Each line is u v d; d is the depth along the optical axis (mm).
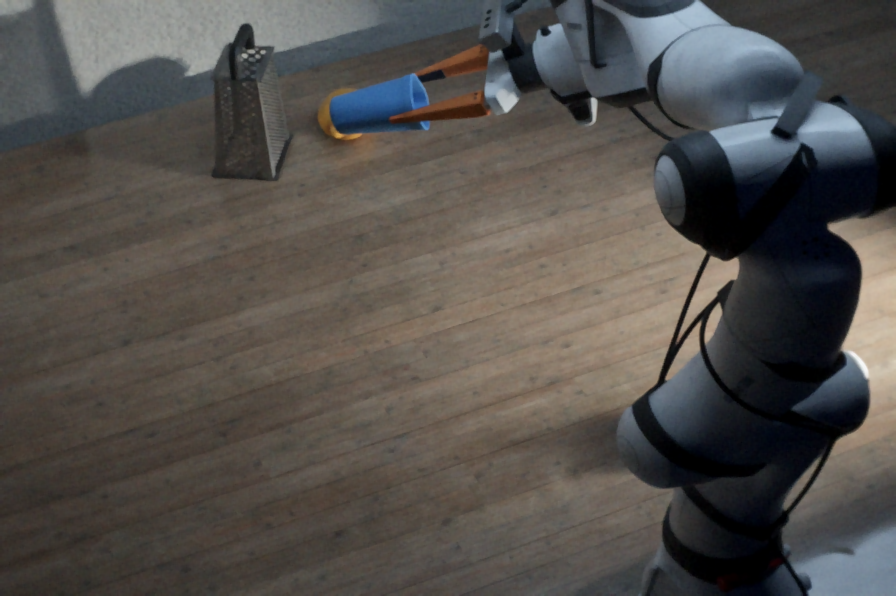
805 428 1757
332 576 2043
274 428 2209
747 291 1580
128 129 2640
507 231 2476
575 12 1876
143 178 2557
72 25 2591
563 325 2342
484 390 2257
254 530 2092
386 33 2875
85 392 2252
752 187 1525
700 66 1604
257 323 2343
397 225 2485
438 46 2792
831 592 2027
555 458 2175
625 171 2571
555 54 1994
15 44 2570
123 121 2654
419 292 2387
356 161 2586
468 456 2177
